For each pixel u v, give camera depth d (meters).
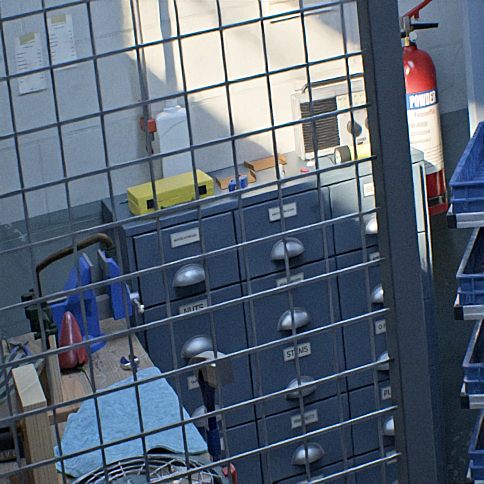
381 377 3.692
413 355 1.549
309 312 3.595
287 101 3.882
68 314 3.010
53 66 1.387
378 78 1.481
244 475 3.615
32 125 3.669
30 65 3.639
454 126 4.056
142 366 2.967
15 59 3.626
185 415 2.631
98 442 2.486
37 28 3.630
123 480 1.810
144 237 3.423
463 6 3.761
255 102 3.853
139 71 1.419
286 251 1.502
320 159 3.750
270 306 3.558
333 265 3.594
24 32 3.621
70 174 3.724
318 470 3.680
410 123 3.841
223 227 3.483
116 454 2.447
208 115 3.817
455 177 3.118
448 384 4.194
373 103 1.495
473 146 3.397
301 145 3.745
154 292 3.455
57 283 3.763
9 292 3.725
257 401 1.517
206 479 2.371
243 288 3.527
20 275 3.727
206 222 3.467
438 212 3.885
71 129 3.704
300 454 3.637
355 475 3.725
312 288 3.586
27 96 3.652
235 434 3.587
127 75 3.728
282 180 1.483
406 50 3.851
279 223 3.528
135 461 1.867
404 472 1.585
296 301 3.578
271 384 3.595
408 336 1.543
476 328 3.373
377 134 1.499
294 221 3.540
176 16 1.421
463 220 3.076
